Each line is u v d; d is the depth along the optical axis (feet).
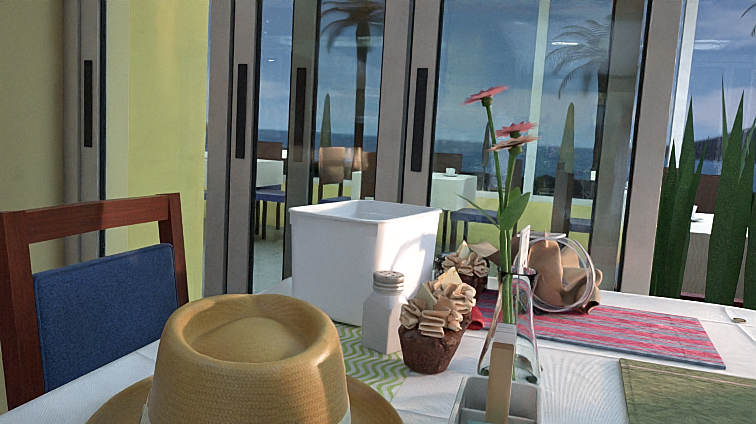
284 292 3.224
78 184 5.064
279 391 1.345
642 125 3.767
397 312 2.395
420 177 4.217
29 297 2.845
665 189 4.895
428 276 3.144
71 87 4.972
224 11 4.536
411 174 4.234
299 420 1.373
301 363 1.386
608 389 2.187
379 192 4.316
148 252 3.675
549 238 2.893
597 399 2.093
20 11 4.546
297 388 1.369
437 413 1.912
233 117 4.600
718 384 2.262
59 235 3.075
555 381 2.233
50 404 1.783
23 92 4.636
